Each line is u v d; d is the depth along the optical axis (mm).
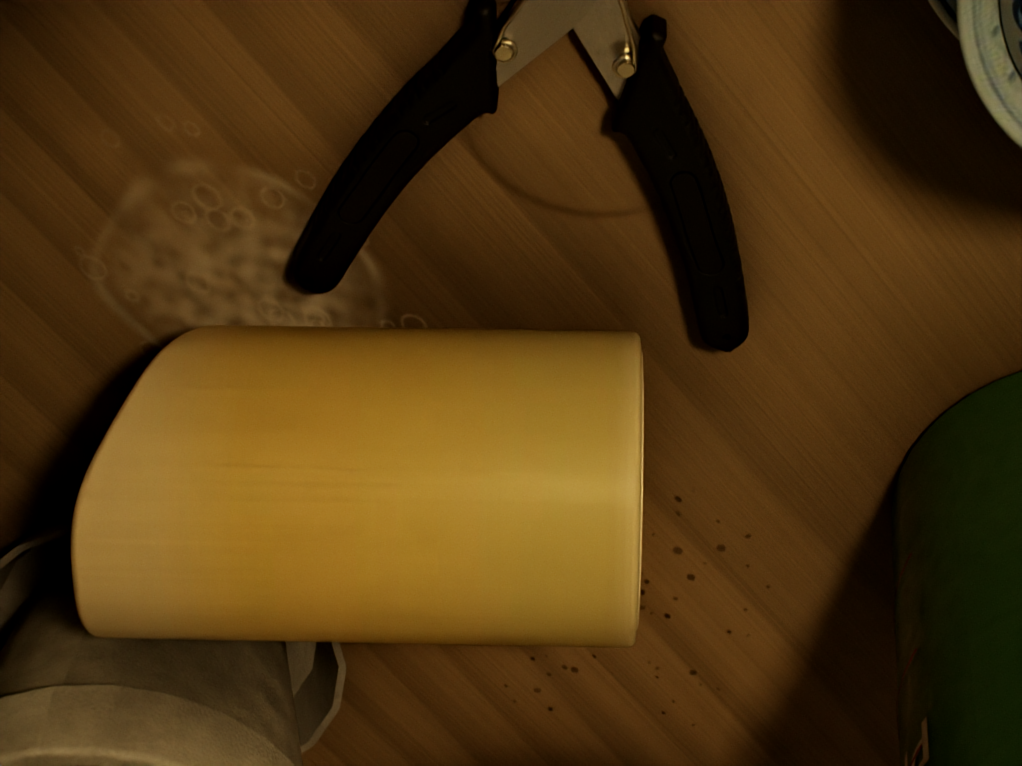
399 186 575
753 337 614
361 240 585
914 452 630
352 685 697
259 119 578
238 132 580
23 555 664
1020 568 561
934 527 599
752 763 713
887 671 688
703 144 568
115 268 606
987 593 564
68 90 574
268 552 564
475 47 550
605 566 562
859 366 619
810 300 606
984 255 596
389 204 579
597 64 558
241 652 633
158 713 590
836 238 594
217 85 572
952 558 584
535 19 548
